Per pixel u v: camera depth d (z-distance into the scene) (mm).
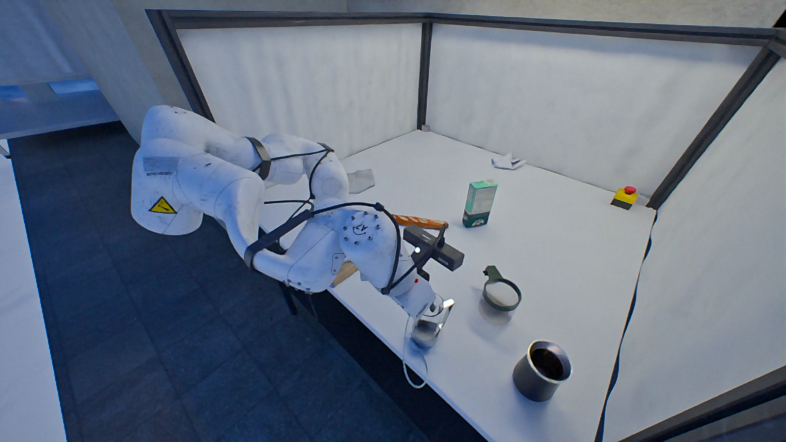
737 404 221
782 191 411
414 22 1307
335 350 1443
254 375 1339
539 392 529
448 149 1522
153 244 2019
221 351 1425
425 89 1594
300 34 998
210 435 1154
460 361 617
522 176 1301
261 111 1014
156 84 1351
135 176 372
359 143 1448
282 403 1249
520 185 1235
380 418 1214
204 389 1287
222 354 1413
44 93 3683
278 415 1214
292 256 339
